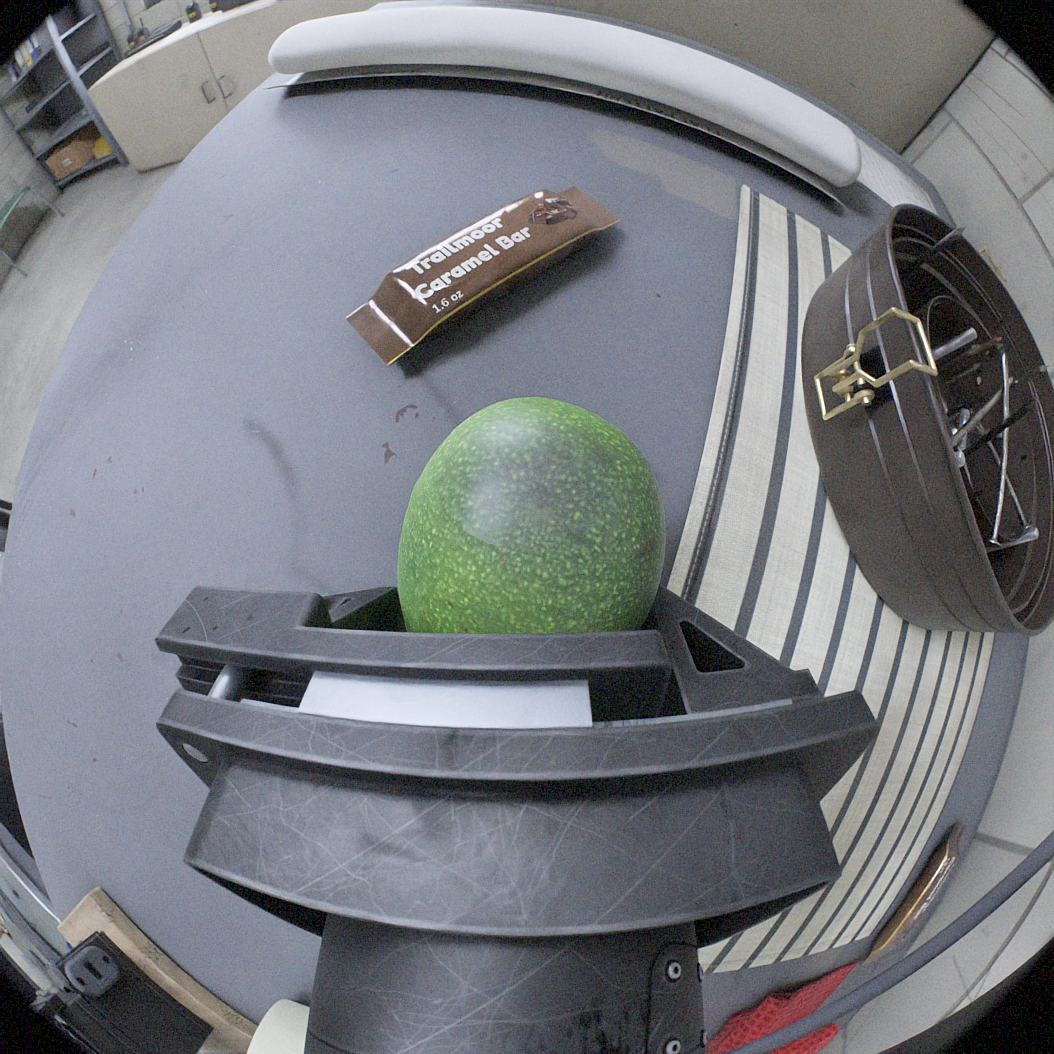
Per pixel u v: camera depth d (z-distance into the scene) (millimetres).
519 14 157
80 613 141
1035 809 92
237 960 116
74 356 158
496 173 186
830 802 146
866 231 209
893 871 139
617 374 172
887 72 181
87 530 147
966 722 156
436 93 199
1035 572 116
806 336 166
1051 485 119
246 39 631
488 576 82
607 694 62
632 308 177
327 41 158
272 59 163
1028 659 171
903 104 216
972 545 93
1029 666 167
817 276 187
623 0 261
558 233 159
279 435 159
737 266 182
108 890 112
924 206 233
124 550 147
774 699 78
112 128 801
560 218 159
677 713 84
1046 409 120
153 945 106
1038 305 156
